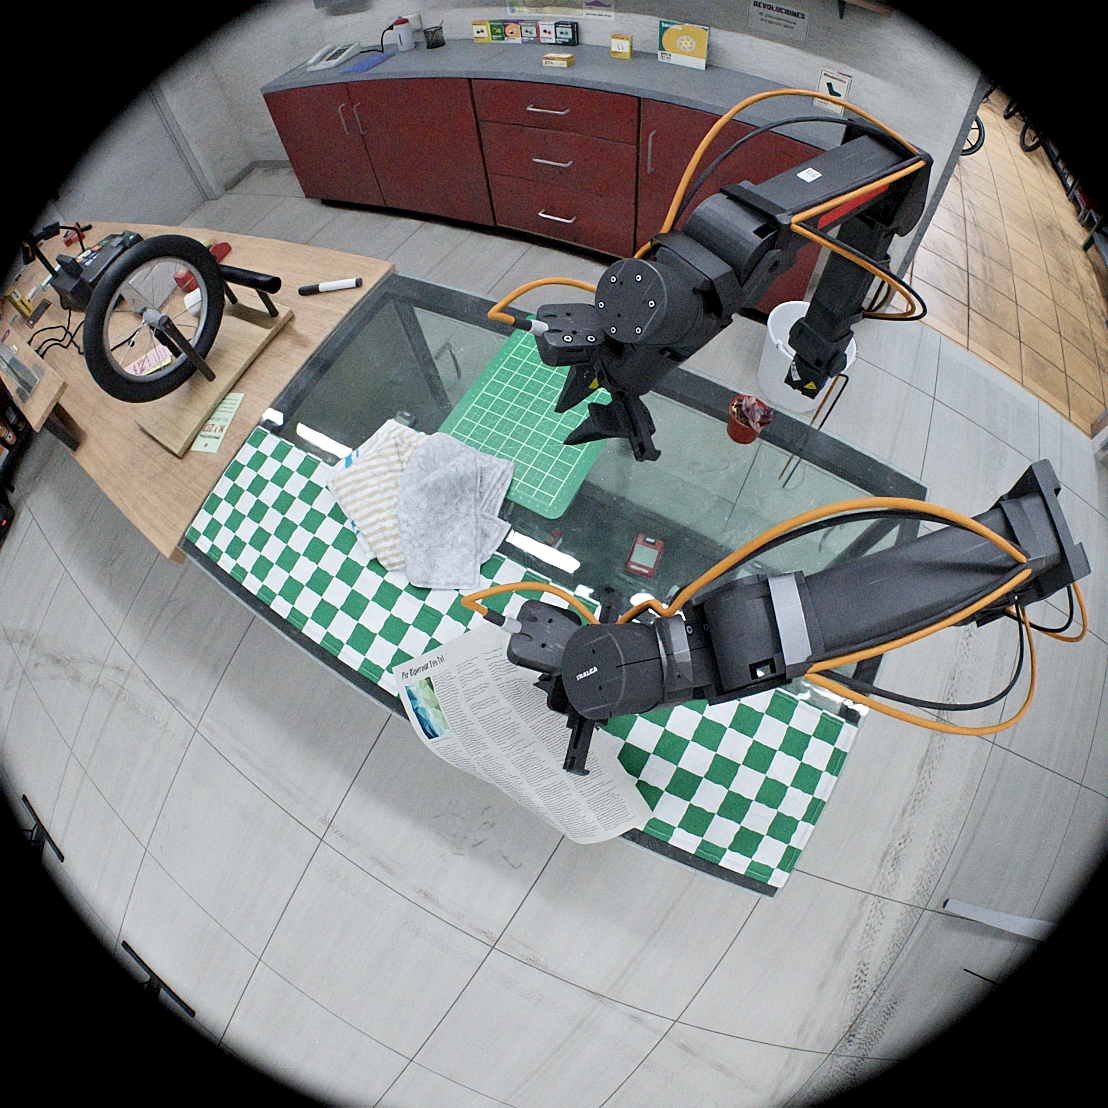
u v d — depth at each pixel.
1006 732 1.368
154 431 0.798
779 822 0.566
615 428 0.472
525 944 1.256
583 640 0.359
